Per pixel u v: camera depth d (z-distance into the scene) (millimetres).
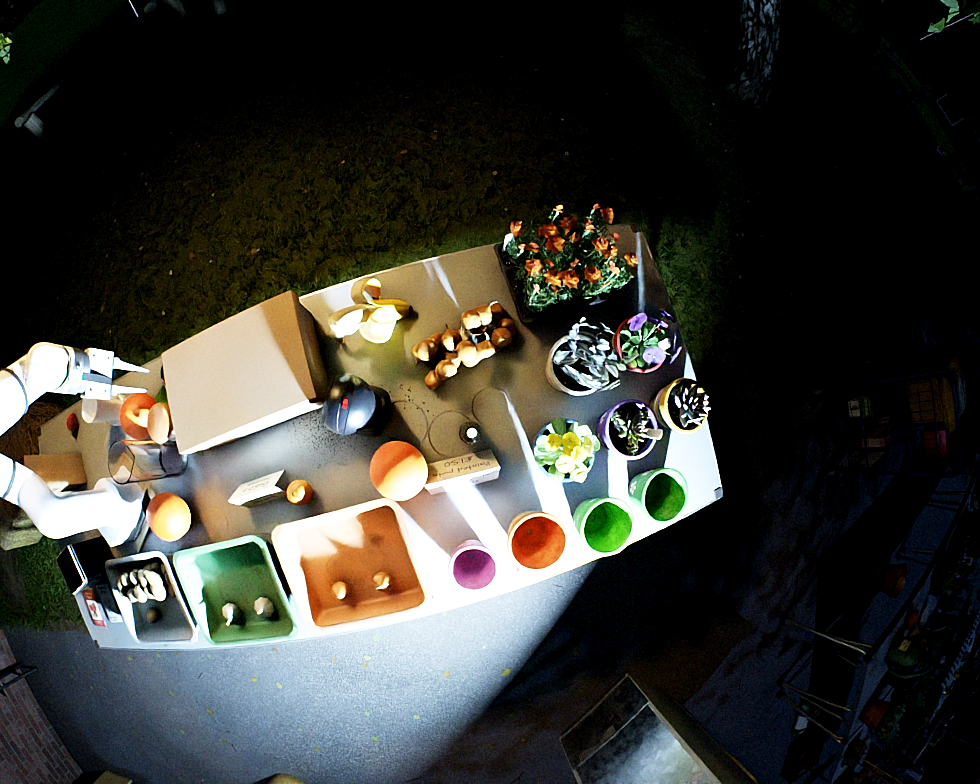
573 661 1352
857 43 1927
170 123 1293
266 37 1422
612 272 625
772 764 1441
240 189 1336
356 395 537
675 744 856
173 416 506
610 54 1713
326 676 1210
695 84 1798
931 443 1006
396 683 1249
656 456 734
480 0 1648
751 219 1698
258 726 1115
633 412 653
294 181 1375
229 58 1375
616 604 1398
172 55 1311
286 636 552
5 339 985
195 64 1337
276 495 610
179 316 1255
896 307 1947
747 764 1414
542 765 1277
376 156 1435
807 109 2079
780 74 2100
